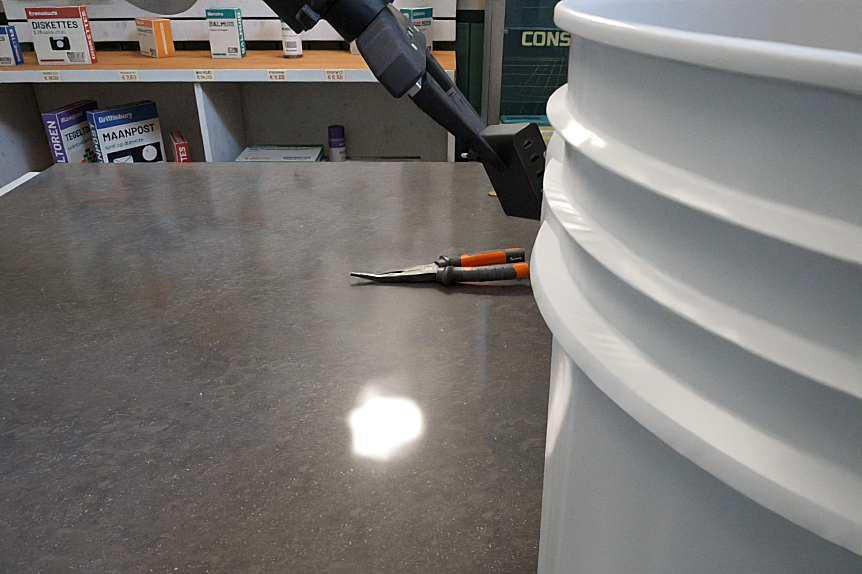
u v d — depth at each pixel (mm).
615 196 177
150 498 494
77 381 629
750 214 131
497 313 752
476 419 581
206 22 1852
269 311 754
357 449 545
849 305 125
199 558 445
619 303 185
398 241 937
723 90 133
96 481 509
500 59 1523
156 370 646
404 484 510
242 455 538
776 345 136
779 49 115
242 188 1144
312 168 1250
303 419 580
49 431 562
